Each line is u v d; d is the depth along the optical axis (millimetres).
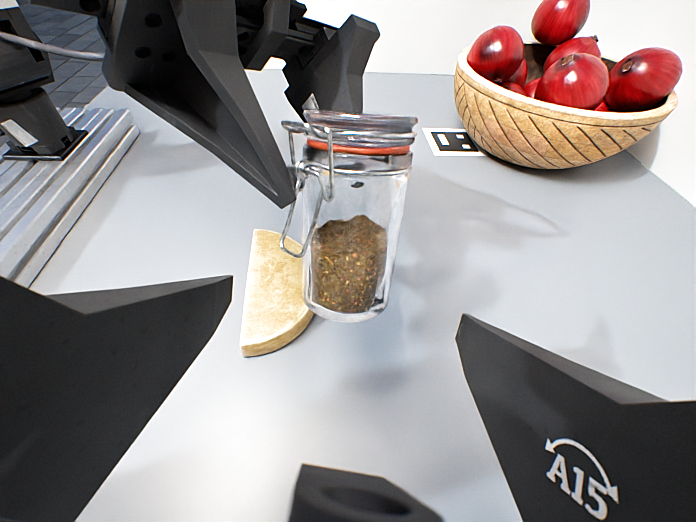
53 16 3560
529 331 313
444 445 244
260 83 679
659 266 378
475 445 245
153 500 215
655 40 509
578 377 64
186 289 82
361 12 662
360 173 124
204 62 108
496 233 403
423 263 365
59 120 395
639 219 435
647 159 522
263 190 137
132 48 113
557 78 383
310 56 179
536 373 72
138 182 439
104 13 106
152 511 211
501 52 444
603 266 374
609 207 449
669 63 399
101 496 215
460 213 426
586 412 59
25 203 343
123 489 218
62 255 349
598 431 57
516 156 467
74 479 60
